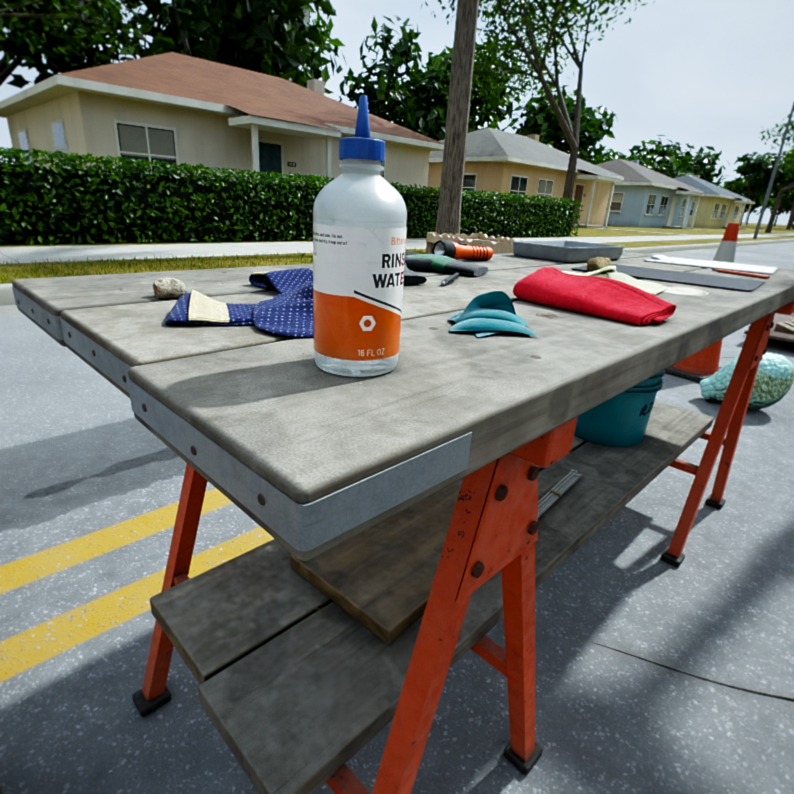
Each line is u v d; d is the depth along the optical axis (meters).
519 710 0.797
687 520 1.415
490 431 0.338
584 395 0.437
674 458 1.432
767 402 2.524
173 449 0.341
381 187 0.345
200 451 0.305
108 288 0.659
